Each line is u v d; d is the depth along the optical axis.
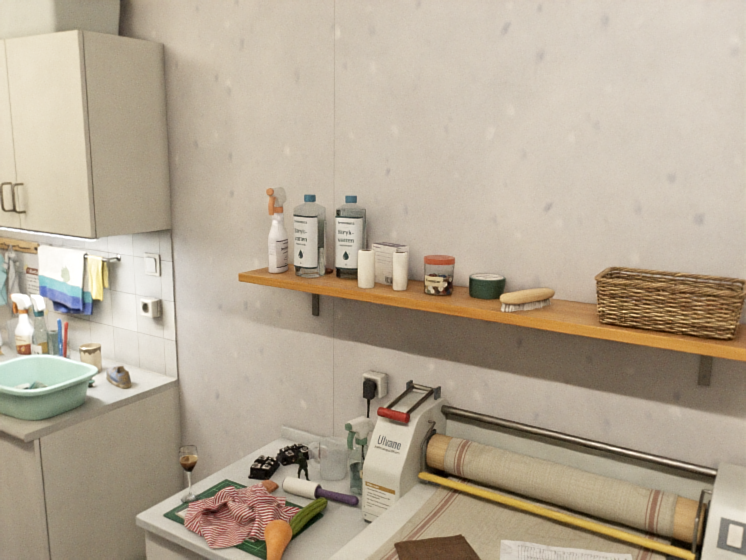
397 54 1.847
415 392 1.898
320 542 1.689
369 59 1.896
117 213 2.241
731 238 1.480
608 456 1.654
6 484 2.217
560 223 1.679
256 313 2.284
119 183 2.234
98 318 2.753
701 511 1.440
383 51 1.868
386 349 2.021
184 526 1.751
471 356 1.871
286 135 2.096
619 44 1.540
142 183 2.312
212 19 2.183
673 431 1.612
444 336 1.907
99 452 2.290
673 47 1.482
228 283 2.333
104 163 2.178
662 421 1.622
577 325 1.472
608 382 1.677
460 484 1.682
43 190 2.269
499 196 1.754
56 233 2.335
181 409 2.574
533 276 1.738
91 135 2.126
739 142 1.443
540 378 1.772
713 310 1.344
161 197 2.387
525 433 1.763
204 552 1.664
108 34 2.135
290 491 1.906
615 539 1.517
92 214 2.164
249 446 2.405
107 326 2.728
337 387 2.145
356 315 2.061
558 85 1.628
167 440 2.543
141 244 2.535
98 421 2.272
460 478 1.767
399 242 1.938
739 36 1.412
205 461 2.547
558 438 1.680
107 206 2.206
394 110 1.879
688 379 1.575
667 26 1.482
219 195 2.290
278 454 2.115
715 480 1.417
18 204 2.364
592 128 1.602
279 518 1.766
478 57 1.725
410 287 1.827
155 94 2.314
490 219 1.777
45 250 2.746
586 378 1.706
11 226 2.409
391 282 1.839
